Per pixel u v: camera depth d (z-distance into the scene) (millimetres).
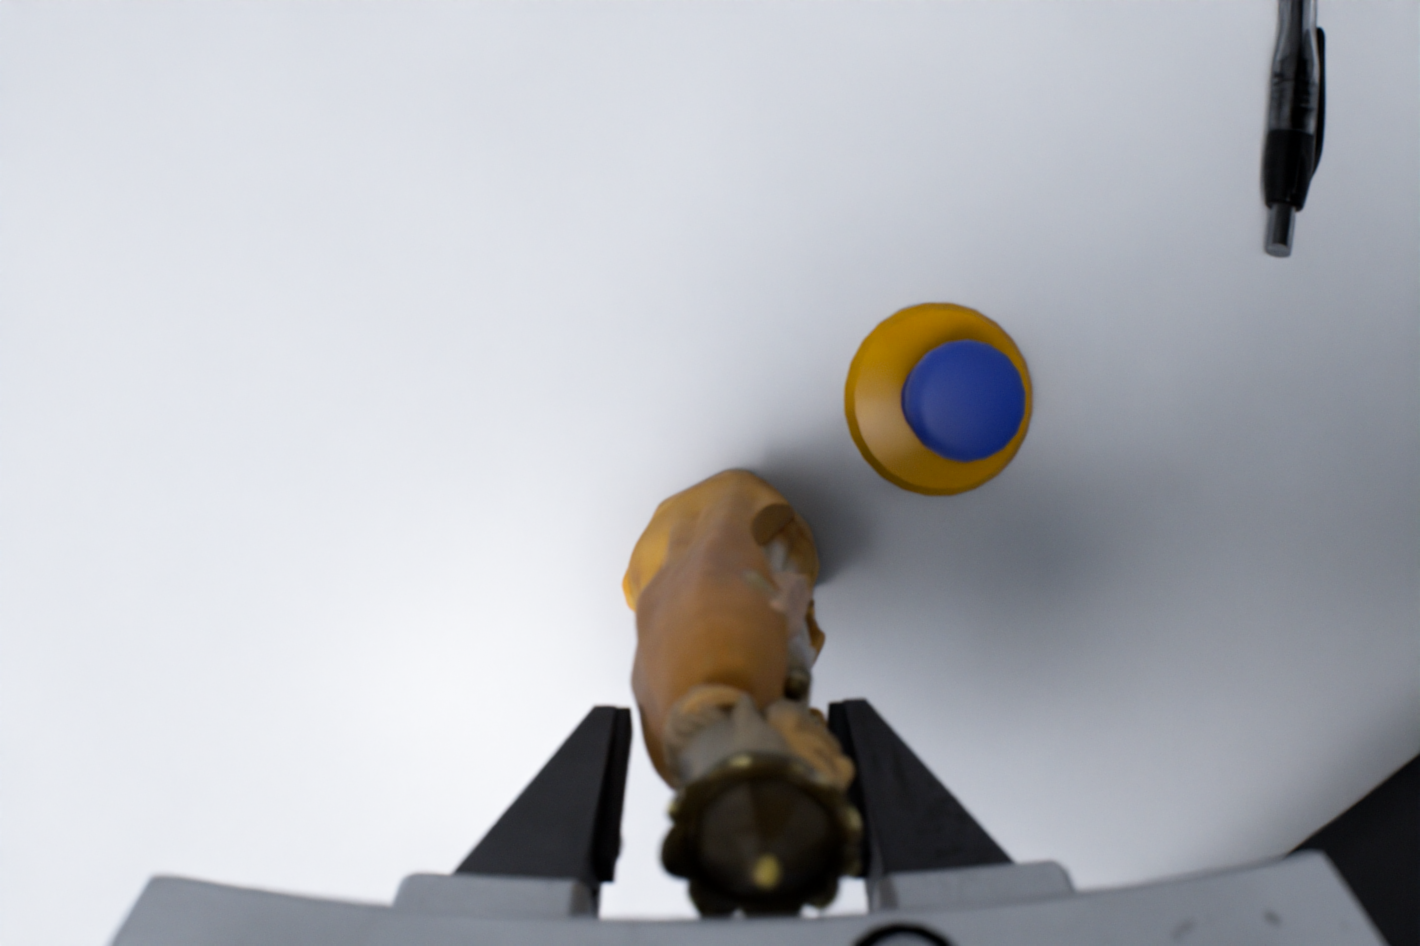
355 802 197
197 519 195
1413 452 165
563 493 185
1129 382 172
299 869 201
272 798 200
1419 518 166
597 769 99
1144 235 169
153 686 201
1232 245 166
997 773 181
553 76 178
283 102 184
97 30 188
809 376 178
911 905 73
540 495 186
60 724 206
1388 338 164
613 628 187
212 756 201
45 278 195
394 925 55
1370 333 164
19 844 213
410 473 188
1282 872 52
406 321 186
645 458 183
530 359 184
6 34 191
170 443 194
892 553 180
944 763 182
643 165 178
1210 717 175
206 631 198
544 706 190
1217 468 171
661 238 179
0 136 193
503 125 180
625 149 178
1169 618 175
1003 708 180
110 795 206
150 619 199
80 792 208
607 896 193
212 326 191
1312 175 158
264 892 57
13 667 207
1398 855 149
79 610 202
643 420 182
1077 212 170
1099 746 179
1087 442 174
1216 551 172
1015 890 73
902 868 80
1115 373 172
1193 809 178
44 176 193
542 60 178
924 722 182
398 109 182
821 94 173
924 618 180
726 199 177
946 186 172
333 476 190
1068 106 168
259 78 184
